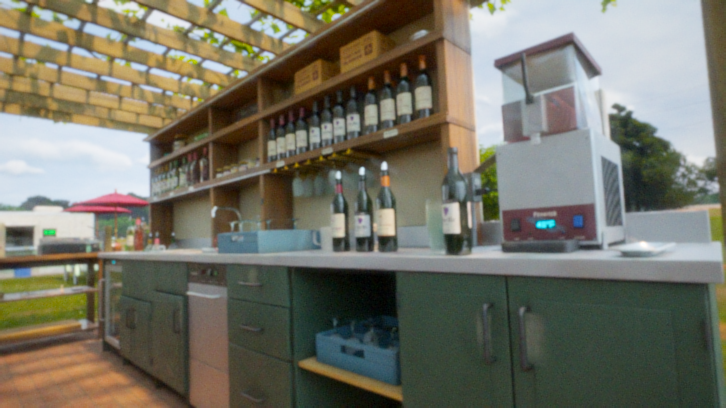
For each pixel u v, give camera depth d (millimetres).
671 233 1181
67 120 4601
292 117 2242
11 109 4238
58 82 3483
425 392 1035
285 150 2280
